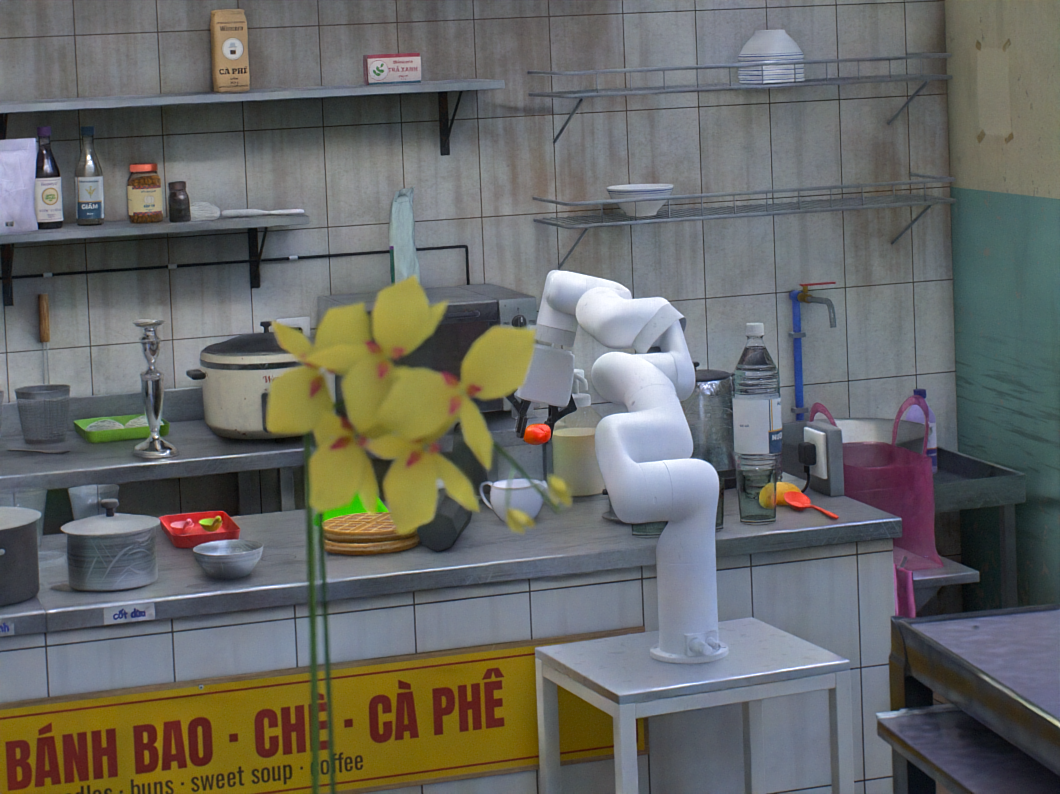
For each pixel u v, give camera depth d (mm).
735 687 4012
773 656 4124
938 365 6988
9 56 6170
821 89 6843
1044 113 6469
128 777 4115
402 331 1288
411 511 1280
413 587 4239
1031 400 6616
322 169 6424
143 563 4193
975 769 2686
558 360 4748
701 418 4839
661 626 4140
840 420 6815
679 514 4108
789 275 6837
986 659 2778
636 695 3941
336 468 1308
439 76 6509
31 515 4170
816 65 6835
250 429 5905
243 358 5893
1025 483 6671
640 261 6702
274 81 6376
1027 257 6594
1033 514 6640
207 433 6126
